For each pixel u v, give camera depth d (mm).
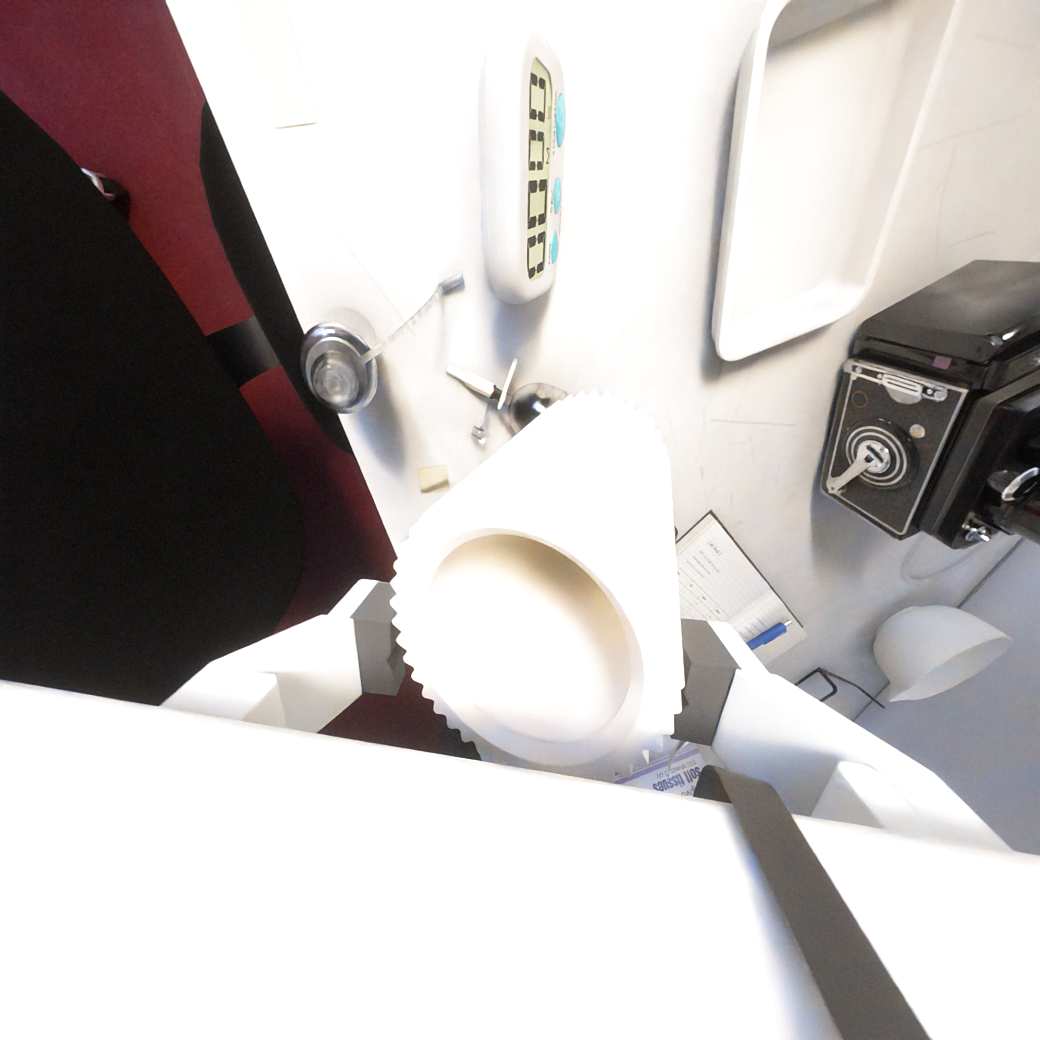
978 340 186
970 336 189
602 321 215
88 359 253
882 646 484
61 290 246
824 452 305
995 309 193
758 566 378
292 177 159
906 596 470
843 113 178
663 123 171
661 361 236
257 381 996
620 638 77
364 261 180
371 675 76
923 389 213
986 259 235
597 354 226
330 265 179
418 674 75
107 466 251
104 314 271
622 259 199
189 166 752
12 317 217
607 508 58
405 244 179
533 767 70
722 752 68
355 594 79
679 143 176
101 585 237
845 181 195
